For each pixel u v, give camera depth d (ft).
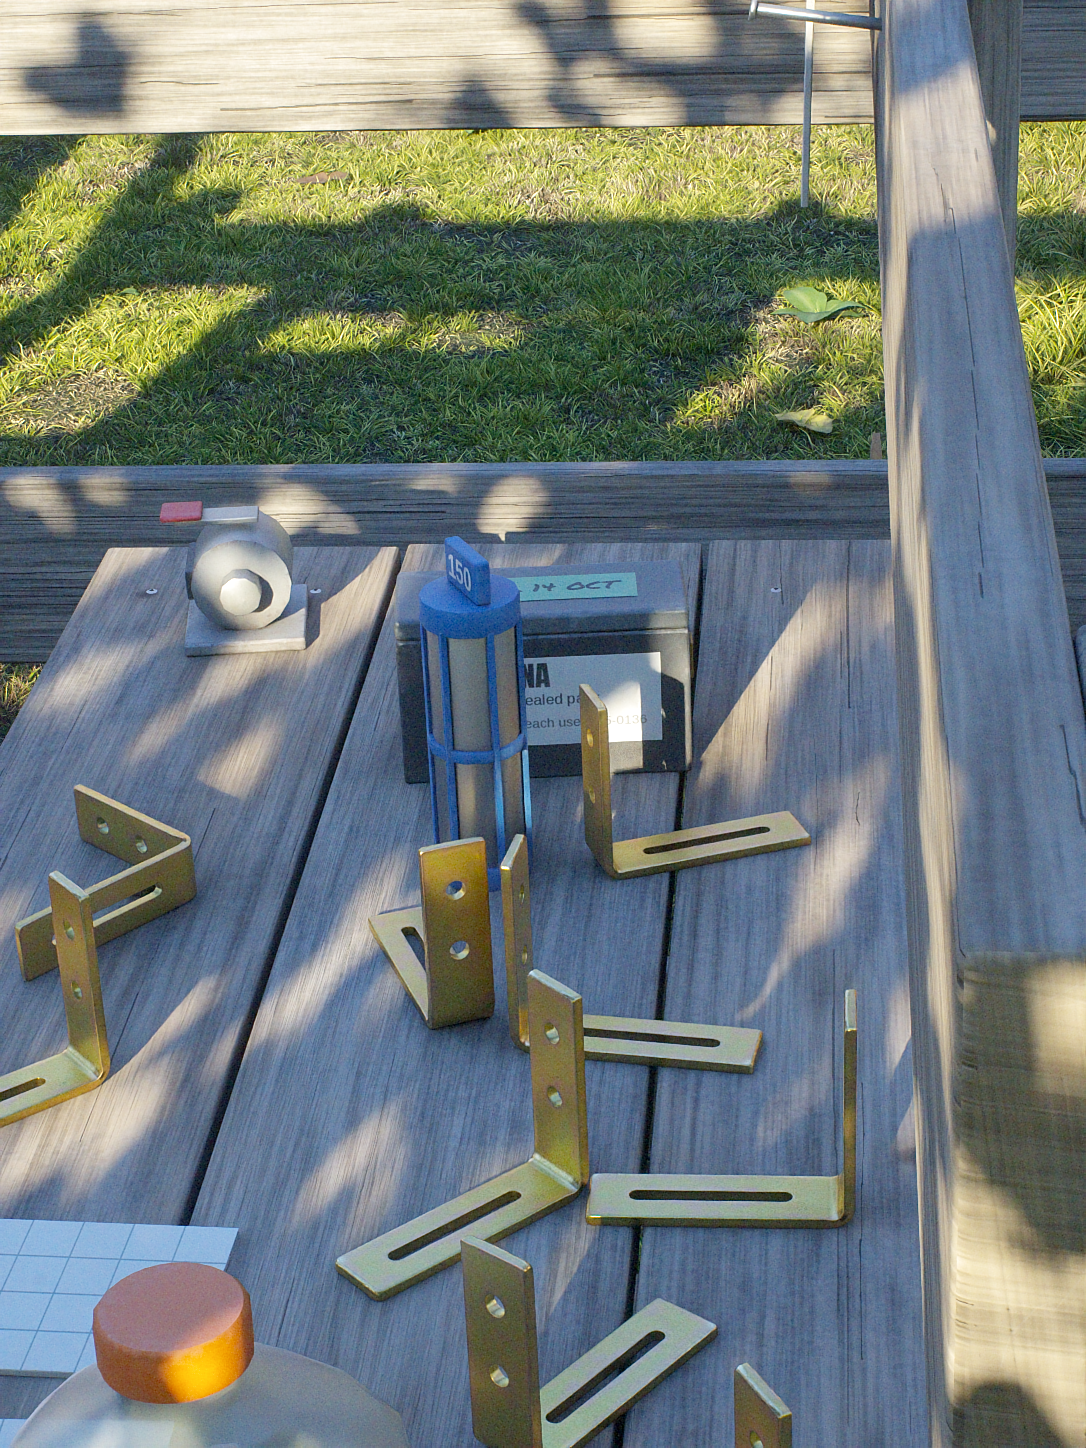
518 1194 4.050
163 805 5.133
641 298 15.979
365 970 4.616
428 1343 3.792
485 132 19.120
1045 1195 1.346
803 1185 4.034
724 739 5.270
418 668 5.068
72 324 16.025
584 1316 3.828
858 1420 3.625
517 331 15.717
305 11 6.178
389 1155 4.167
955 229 2.210
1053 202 17.238
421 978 4.555
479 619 4.604
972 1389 1.398
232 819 5.077
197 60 6.243
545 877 4.854
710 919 4.712
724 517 6.598
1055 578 1.642
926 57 2.665
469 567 4.605
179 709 5.468
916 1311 3.809
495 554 6.051
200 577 5.652
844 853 4.885
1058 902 1.325
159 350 15.535
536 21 6.146
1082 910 1.318
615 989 4.536
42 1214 4.075
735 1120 4.210
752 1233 3.971
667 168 18.256
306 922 4.755
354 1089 4.320
